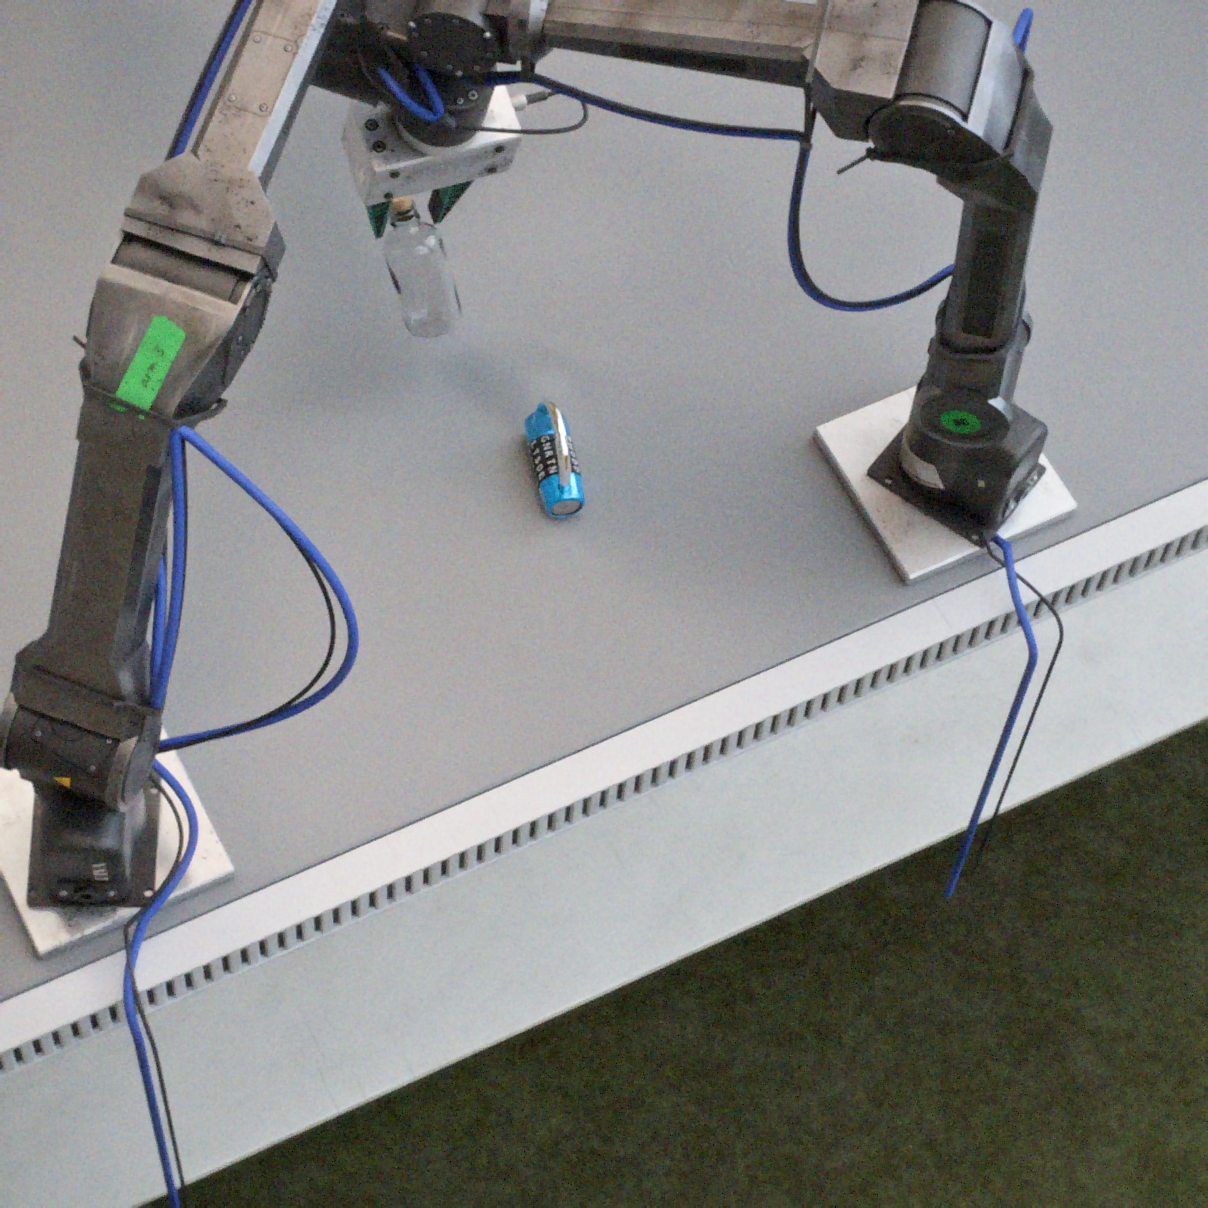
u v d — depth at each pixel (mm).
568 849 2747
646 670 2121
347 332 2232
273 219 1799
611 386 2222
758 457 2202
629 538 2167
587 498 2180
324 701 2098
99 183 2280
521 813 2071
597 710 2105
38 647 1882
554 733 2096
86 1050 2640
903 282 2275
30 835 2029
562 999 2683
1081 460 2214
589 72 2347
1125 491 2204
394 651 2118
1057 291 2279
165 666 1862
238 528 2155
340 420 2198
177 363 1790
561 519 2171
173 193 1805
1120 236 2304
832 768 2795
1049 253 2293
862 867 2753
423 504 2171
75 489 1825
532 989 2685
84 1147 2602
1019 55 1858
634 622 2137
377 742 2086
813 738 2808
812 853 2757
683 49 1838
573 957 2701
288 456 2183
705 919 2723
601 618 2137
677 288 2263
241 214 1800
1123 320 2270
